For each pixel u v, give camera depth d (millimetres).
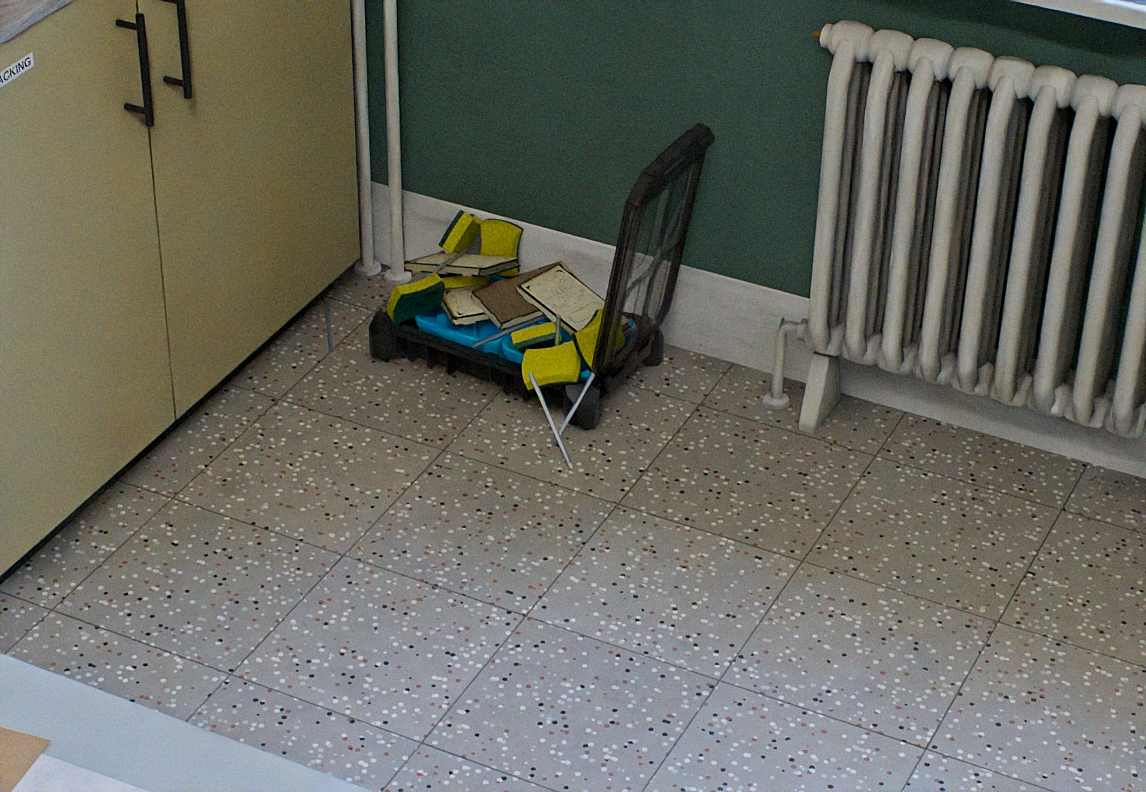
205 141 3619
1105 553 3644
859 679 3400
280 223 3888
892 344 3724
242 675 3385
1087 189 3496
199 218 3663
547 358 3861
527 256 4132
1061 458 3842
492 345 3949
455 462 3806
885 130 3592
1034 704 3363
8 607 3498
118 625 3469
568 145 3990
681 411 3930
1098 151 3507
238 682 3373
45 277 3343
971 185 3630
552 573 3582
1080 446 3825
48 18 3191
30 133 3223
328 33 3862
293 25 3758
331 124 3951
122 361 3577
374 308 4169
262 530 3655
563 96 3945
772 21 3699
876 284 3748
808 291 3923
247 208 3782
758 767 3251
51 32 3205
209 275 3734
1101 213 3461
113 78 3361
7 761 2164
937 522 3699
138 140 3458
